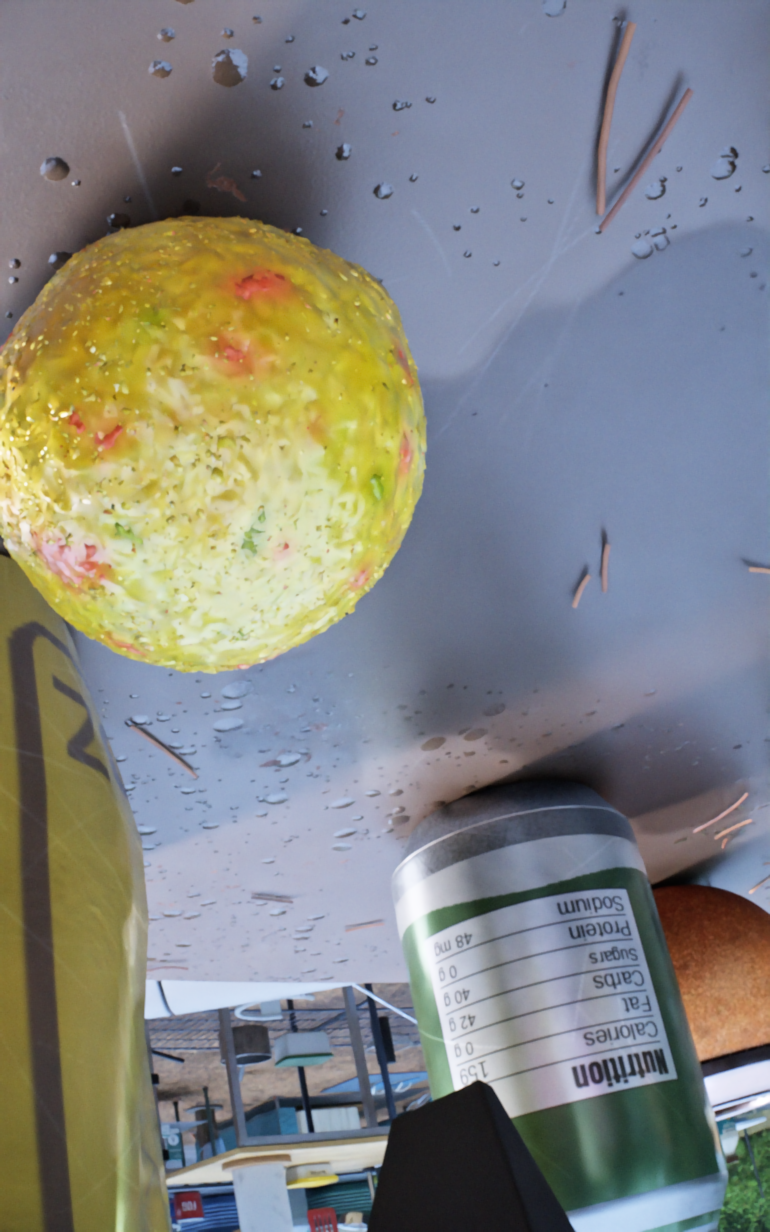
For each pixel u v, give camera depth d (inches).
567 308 5.87
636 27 4.48
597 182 5.13
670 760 11.24
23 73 4.17
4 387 4.17
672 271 5.76
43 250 4.95
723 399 6.71
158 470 3.87
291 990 34.48
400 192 5.07
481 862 10.23
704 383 6.56
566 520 7.47
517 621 8.42
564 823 10.38
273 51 4.34
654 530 7.76
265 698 8.69
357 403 4.14
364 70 4.49
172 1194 112.49
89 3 3.98
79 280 4.12
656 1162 8.57
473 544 7.51
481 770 10.52
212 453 3.87
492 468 6.89
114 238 4.27
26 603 6.60
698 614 8.85
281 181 4.90
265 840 11.00
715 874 15.06
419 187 5.06
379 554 4.50
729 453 7.17
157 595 4.09
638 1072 9.04
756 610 8.99
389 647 8.39
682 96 4.82
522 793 10.70
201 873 11.46
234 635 4.36
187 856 11.02
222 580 4.08
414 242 5.34
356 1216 93.94
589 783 11.31
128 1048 5.83
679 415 6.77
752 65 4.71
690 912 13.64
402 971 16.03
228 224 4.32
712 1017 12.66
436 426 6.48
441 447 6.64
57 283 4.29
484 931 9.91
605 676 9.42
